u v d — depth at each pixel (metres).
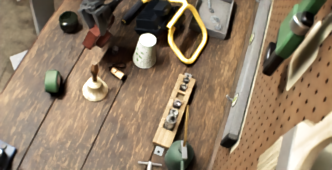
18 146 1.008
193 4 1.385
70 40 1.216
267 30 0.886
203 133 1.127
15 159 0.988
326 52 0.410
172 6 1.234
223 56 1.285
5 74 2.096
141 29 1.220
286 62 0.588
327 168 0.299
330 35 0.415
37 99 1.091
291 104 0.479
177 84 1.169
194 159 1.080
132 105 1.134
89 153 1.038
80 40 1.222
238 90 0.825
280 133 0.480
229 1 1.406
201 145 1.106
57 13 1.265
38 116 1.065
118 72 1.159
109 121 1.096
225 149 0.852
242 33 1.353
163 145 1.061
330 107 0.344
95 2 0.998
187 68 1.235
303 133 0.290
